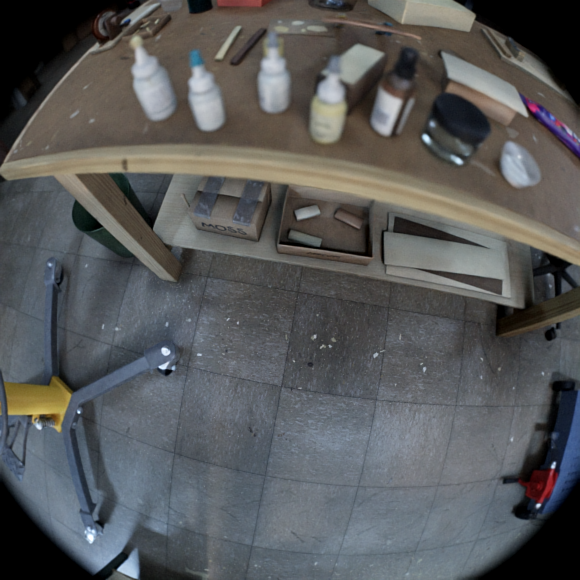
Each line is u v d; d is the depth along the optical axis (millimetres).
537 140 322
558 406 917
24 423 643
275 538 817
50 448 858
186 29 379
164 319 1012
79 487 743
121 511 814
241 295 1037
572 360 969
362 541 810
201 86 238
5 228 1120
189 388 955
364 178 285
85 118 317
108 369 961
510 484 838
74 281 1044
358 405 948
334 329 1011
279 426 929
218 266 1062
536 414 915
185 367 973
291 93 316
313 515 844
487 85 279
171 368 924
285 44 352
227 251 877
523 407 927
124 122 309
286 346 996
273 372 974
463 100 248
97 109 321
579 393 755
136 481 856
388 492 864
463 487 854
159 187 1149
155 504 836
